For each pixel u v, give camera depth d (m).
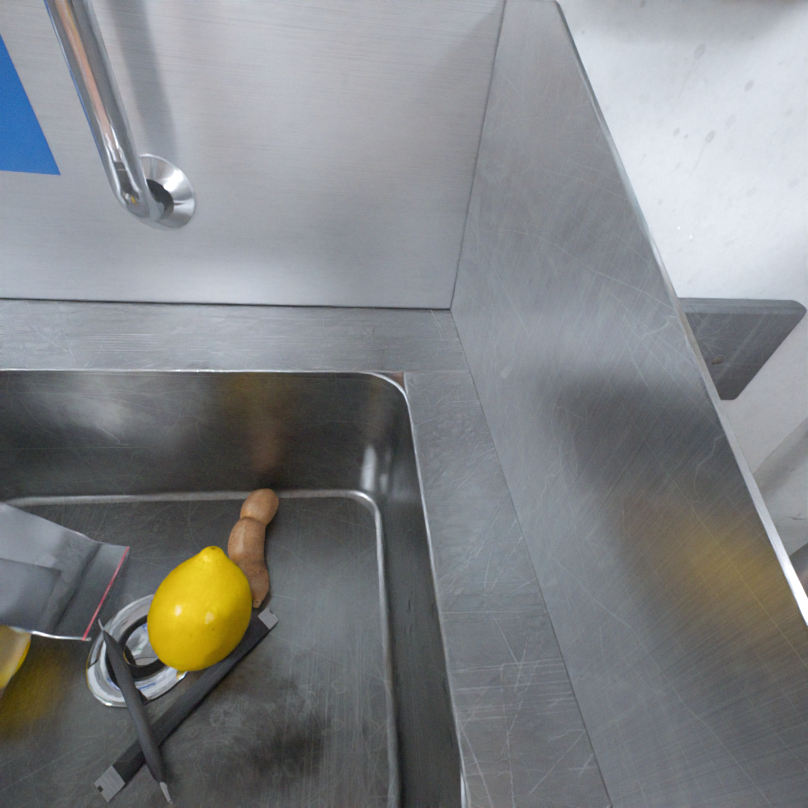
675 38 0.288
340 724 0.263
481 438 0.273
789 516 0.733
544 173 0.200
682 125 0.322
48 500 0.354
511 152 0.240
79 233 0.312
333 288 0.358
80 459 0.336
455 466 0.255
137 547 0.333
